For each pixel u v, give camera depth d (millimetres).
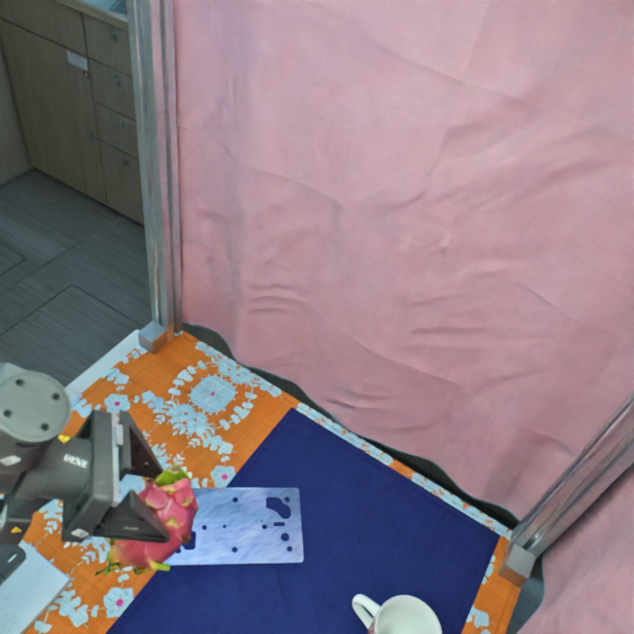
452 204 693
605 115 565
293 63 704
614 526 743
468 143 640
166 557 625
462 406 898
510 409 826
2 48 2507
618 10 512
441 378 877
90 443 557
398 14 602
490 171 650
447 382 878
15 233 2606
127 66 2193
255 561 863
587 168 601
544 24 544
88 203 2809
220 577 842
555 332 717
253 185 834
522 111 598
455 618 845
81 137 2573
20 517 555
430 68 614
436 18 584
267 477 956
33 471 507
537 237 674
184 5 745
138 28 729
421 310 810
